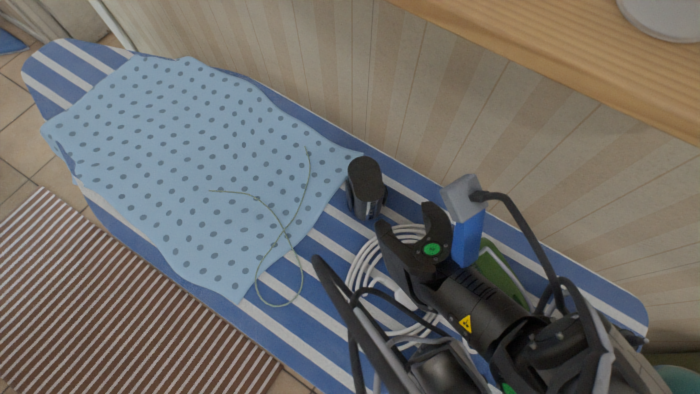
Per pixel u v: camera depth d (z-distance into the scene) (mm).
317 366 529
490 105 482
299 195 628
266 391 1286
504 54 230
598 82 210
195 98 701
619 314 562
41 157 1630
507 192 621
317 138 670
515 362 307
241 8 630
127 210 613
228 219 610
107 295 1406
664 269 552
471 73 457
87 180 633
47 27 1691
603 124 409
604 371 196
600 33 219
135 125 677
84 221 1511
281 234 597
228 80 717
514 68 416
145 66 727
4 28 1905
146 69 725
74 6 1704
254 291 568
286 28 602
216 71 725
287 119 685
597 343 235
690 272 525
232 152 658
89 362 1319
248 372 1308
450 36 430
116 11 974
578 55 212
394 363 177
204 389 1290
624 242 553
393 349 397
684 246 491
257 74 799
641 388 215
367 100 636
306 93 742
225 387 1293
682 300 589
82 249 1469
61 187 1578
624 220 515
